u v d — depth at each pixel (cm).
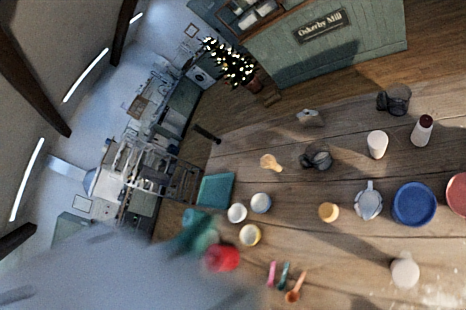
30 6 41.9
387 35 89.6
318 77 170.2
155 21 310.4
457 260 12.5
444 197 20.0
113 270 5.0
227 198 82.2
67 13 83.1
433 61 66.6
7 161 86.6
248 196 73.0
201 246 10.4
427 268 17.1
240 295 5.7
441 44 59.8
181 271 6.4
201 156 296.4
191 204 232.2
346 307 26.6
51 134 189.6
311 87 172.8
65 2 70.5
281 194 61.1
